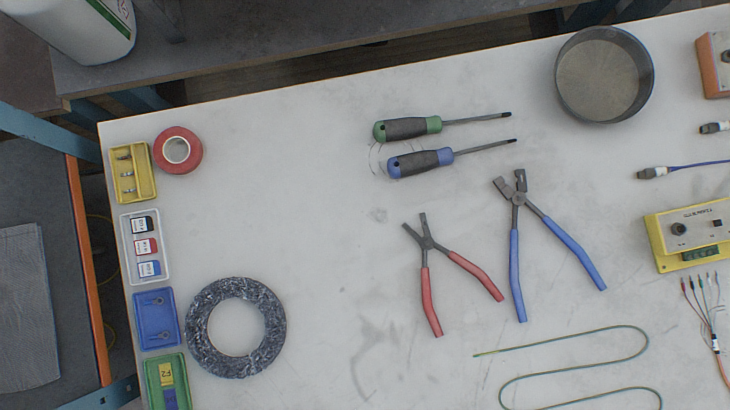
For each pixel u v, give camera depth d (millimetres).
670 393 943
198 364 948
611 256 959
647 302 954
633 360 947
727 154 970
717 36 939
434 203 966
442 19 977
